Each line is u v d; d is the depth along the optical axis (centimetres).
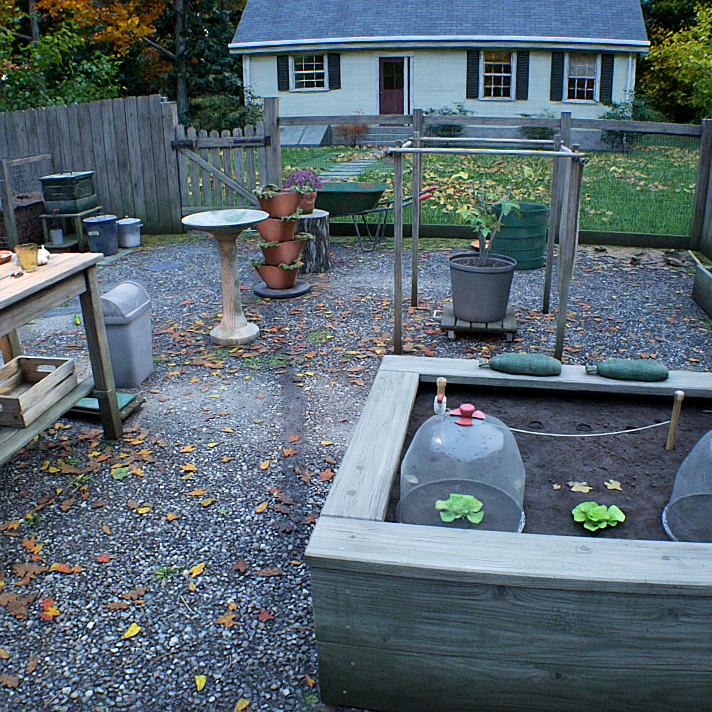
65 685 156.2
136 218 704.9
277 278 474.5
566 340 387.3
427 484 173.2
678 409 180.5
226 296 385.3
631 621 127.0
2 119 687.3
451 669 140.9
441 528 140.7
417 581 132.2
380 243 636.2
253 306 455.0
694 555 127.5
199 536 218.0
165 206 693.5
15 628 174.5
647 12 2942.2
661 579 121.6
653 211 798.9
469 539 136.8
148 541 214.9
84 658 165.0
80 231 625.7
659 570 124.1
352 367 352.7
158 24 4379.9
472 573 127.9
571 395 222.2
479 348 377.0
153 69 4115.6
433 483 173.6
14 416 233.6
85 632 174.8
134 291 331.3
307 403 312.2
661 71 2910.9
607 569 125.6
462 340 388.0
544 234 534.4
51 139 686.4
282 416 301.3
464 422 146.7
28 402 236.1
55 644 169.8
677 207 837.1
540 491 168.1
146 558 207.2
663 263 561.5
